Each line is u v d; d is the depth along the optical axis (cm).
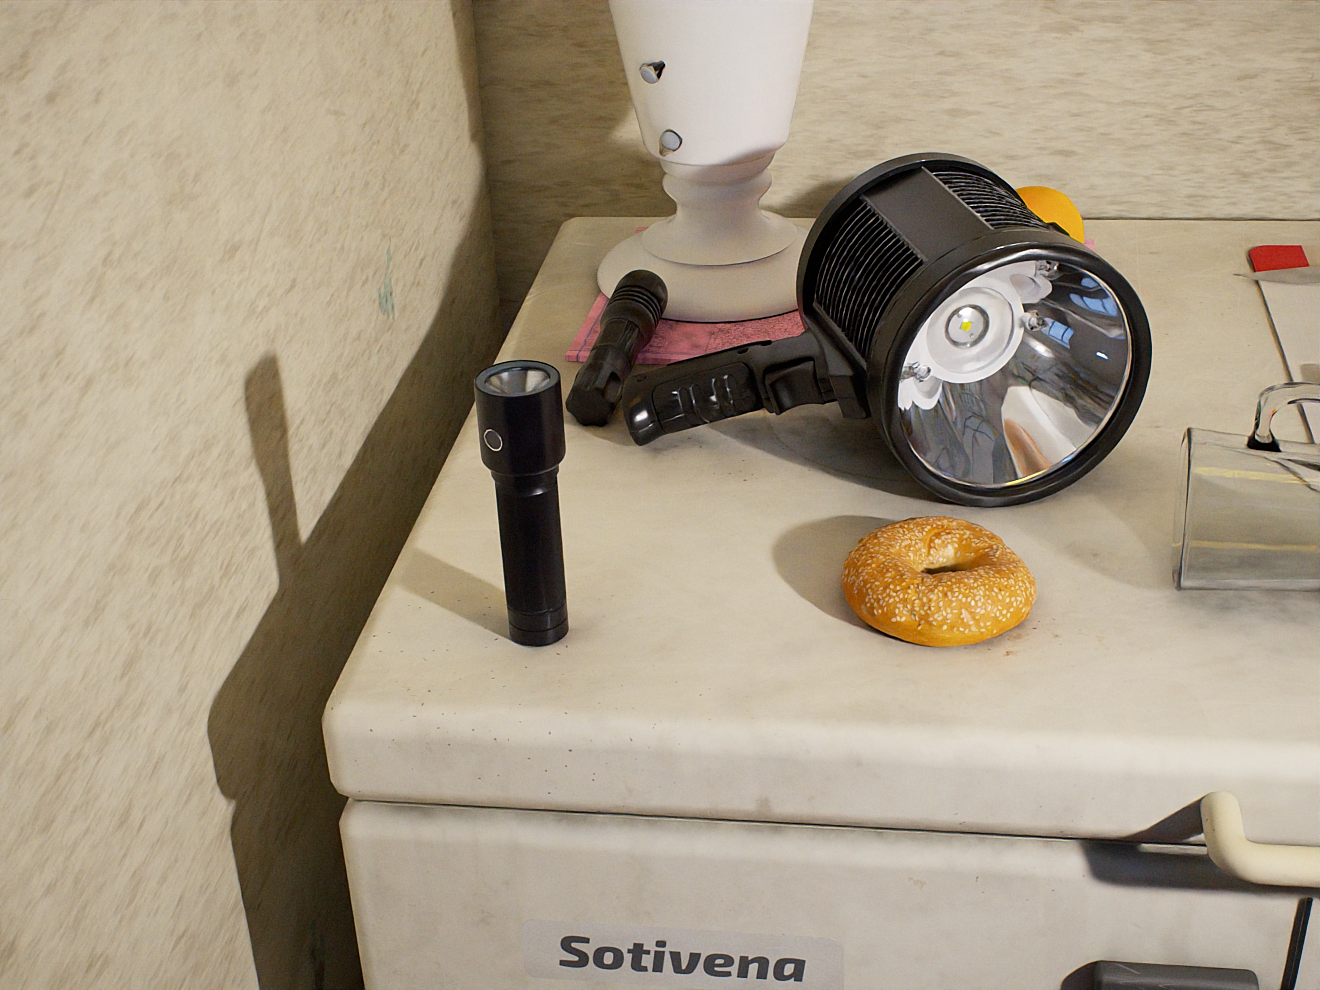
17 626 72.0
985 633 85.5
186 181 87.0
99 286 78.3
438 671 86.5
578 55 139.6
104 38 78.1
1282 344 111.5
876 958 86.8
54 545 74.9
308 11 103.1
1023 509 96.7
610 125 141.9
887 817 82.5
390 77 118.8
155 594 84.8
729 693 83.9
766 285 118.5
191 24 87.1
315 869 108.4
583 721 83.1
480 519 98.6
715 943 87.7
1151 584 90.0
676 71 112.8
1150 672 83.7
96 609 78.8
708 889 86.3
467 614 90.6
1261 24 131.6
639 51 113.6
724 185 118.4
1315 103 133.6
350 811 88.4
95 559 78.6
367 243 114.9
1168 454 101.0
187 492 88.1
